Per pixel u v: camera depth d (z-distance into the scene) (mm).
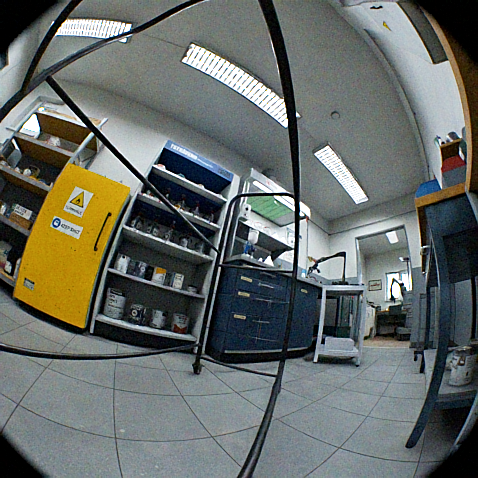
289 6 518
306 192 3131
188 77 1456
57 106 1097
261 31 860
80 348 622
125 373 610
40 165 996
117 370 604
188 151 1622
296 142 312
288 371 1159
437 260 320
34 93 721
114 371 582
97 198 993
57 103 1091
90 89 1330
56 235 785
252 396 697
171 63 1258
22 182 761
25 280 588
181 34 906
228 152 2491
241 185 1930
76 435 129
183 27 823
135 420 318
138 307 1202
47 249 732
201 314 1382
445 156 410
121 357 426
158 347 1144
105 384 444
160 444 249
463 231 247
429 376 285
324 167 2457
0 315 294
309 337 1753
